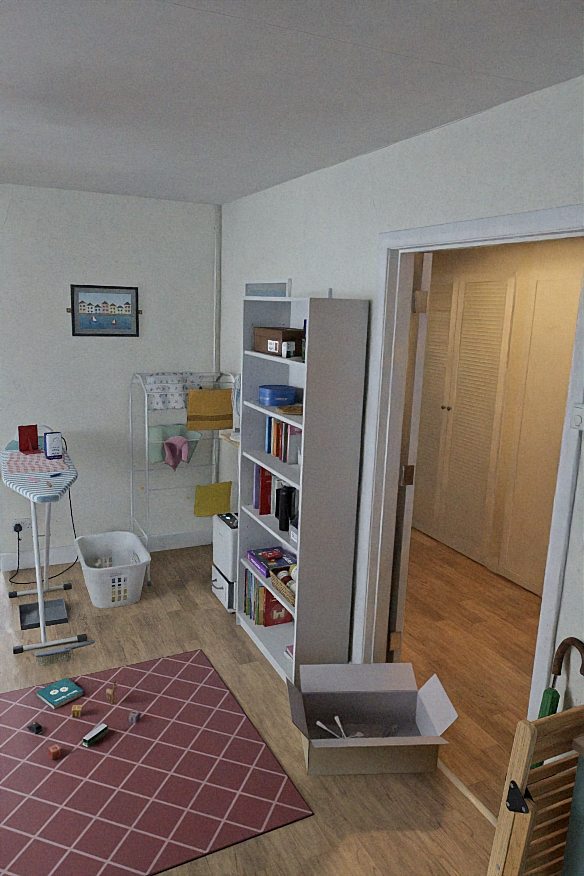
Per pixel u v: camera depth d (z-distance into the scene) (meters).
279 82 1.849
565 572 1.850
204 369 4.467
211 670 3.120
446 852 2.132
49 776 2.398
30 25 1.515
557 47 1.536
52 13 1.446
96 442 4.253
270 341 3.049
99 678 3.023
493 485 4.362
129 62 1.733
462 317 4.554
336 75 1.776
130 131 2.458
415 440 2.792
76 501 4.276
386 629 2.949
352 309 2.653
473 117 2.086
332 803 2.324
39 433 4.090
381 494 2.782
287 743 2.632
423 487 5.089
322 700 2.724
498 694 3.017
